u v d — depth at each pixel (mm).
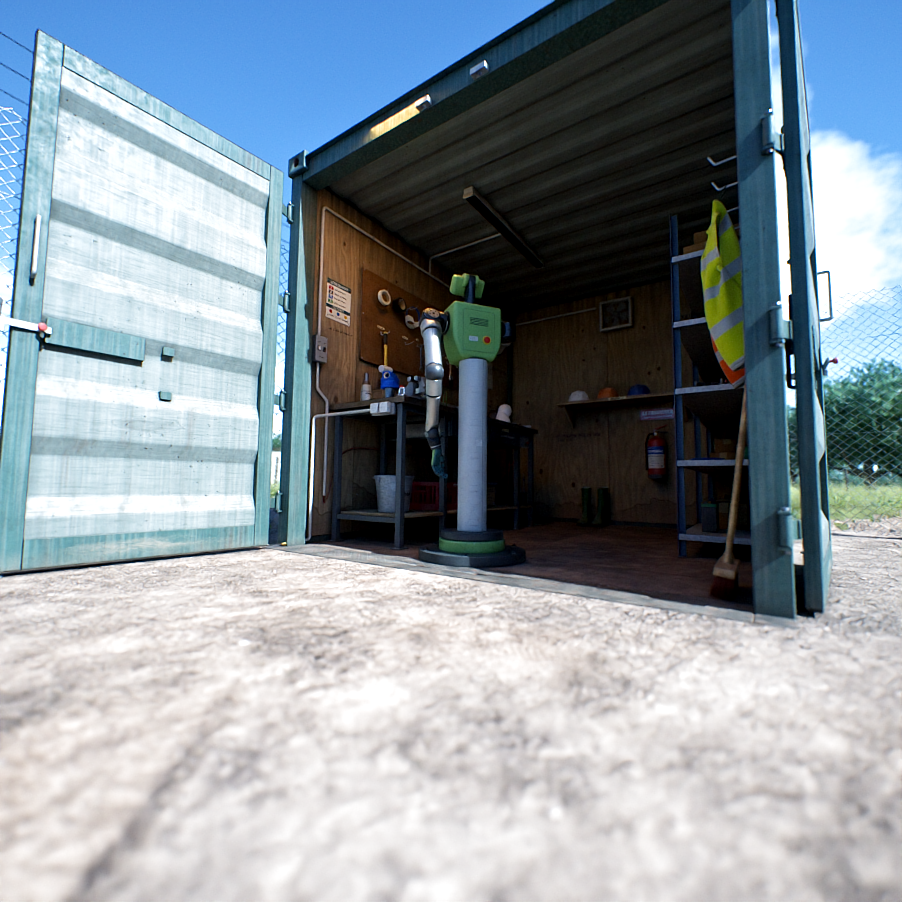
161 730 686
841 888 430
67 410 1894
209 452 2338
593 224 3417
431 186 3003
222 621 1225
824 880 439
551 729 704
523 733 692
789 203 1429
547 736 684
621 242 3692
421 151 2688
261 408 2547
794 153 1429
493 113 2406
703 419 3384
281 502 2686
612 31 1854
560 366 4800
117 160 2095
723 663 975
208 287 2388
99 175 2015
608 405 4411
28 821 501
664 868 450
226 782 571
